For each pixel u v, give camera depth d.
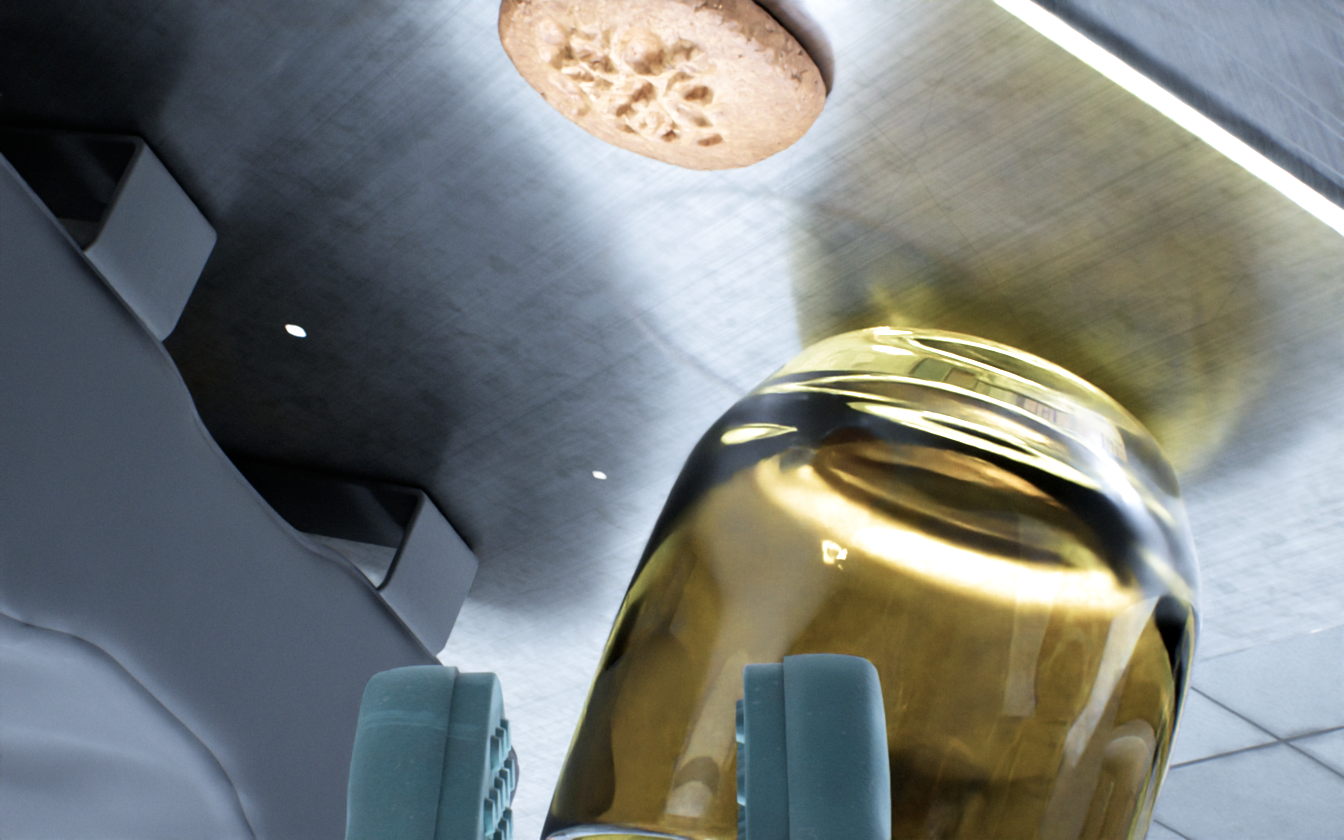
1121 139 0.358
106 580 0.455
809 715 0.239
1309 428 0.404
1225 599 0.459
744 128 0.374
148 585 0.465
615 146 0.403
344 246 0.458
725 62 0.363
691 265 0.425
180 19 0.413
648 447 0.484
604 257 0.432
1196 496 0.433
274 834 0.506
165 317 0.457
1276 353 0.389
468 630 0.590
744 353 0.443
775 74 0.363
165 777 0.494
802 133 0.374
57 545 0.444
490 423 0.498
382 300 0.470
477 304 0.460
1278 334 0.385
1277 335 0.385
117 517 0.455
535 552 0.541
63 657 0.455
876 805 0.231
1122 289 0.389
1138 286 0.387
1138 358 0.403
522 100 0.400
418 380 0.493
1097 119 0.356
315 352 0.497
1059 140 0.363
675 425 0.473
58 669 0.462
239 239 0.469
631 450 0.488
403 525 0.547
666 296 0.436
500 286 0.452
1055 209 0.378
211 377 0.522
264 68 0.417
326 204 0.448
